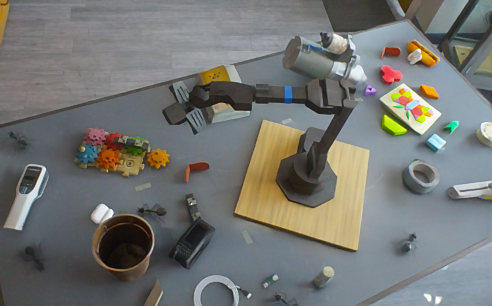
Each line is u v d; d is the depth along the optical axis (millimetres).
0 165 1416
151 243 1195
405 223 1465
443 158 1639
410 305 2190
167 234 1349
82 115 1563
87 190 1401
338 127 1219
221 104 1581
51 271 1247
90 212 1361
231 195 1450
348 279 1334
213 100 1135
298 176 1411
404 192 1534
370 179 1549
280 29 3251
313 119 1674
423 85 1819
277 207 1427
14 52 2830
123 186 1424
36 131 1504
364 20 3413
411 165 1548
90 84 2752
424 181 1570
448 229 1471
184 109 1150
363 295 1311
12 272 1234
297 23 3311
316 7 3446
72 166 1444
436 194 1545
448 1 3017
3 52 2819
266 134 1589
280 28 3257
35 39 2914
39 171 1357
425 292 2237
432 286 2259
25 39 2904
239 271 1309
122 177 1442
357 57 1657
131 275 1197
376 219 1461
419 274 1369
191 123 1192
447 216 1499
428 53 1903
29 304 1192
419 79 1865
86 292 1226
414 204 1511
